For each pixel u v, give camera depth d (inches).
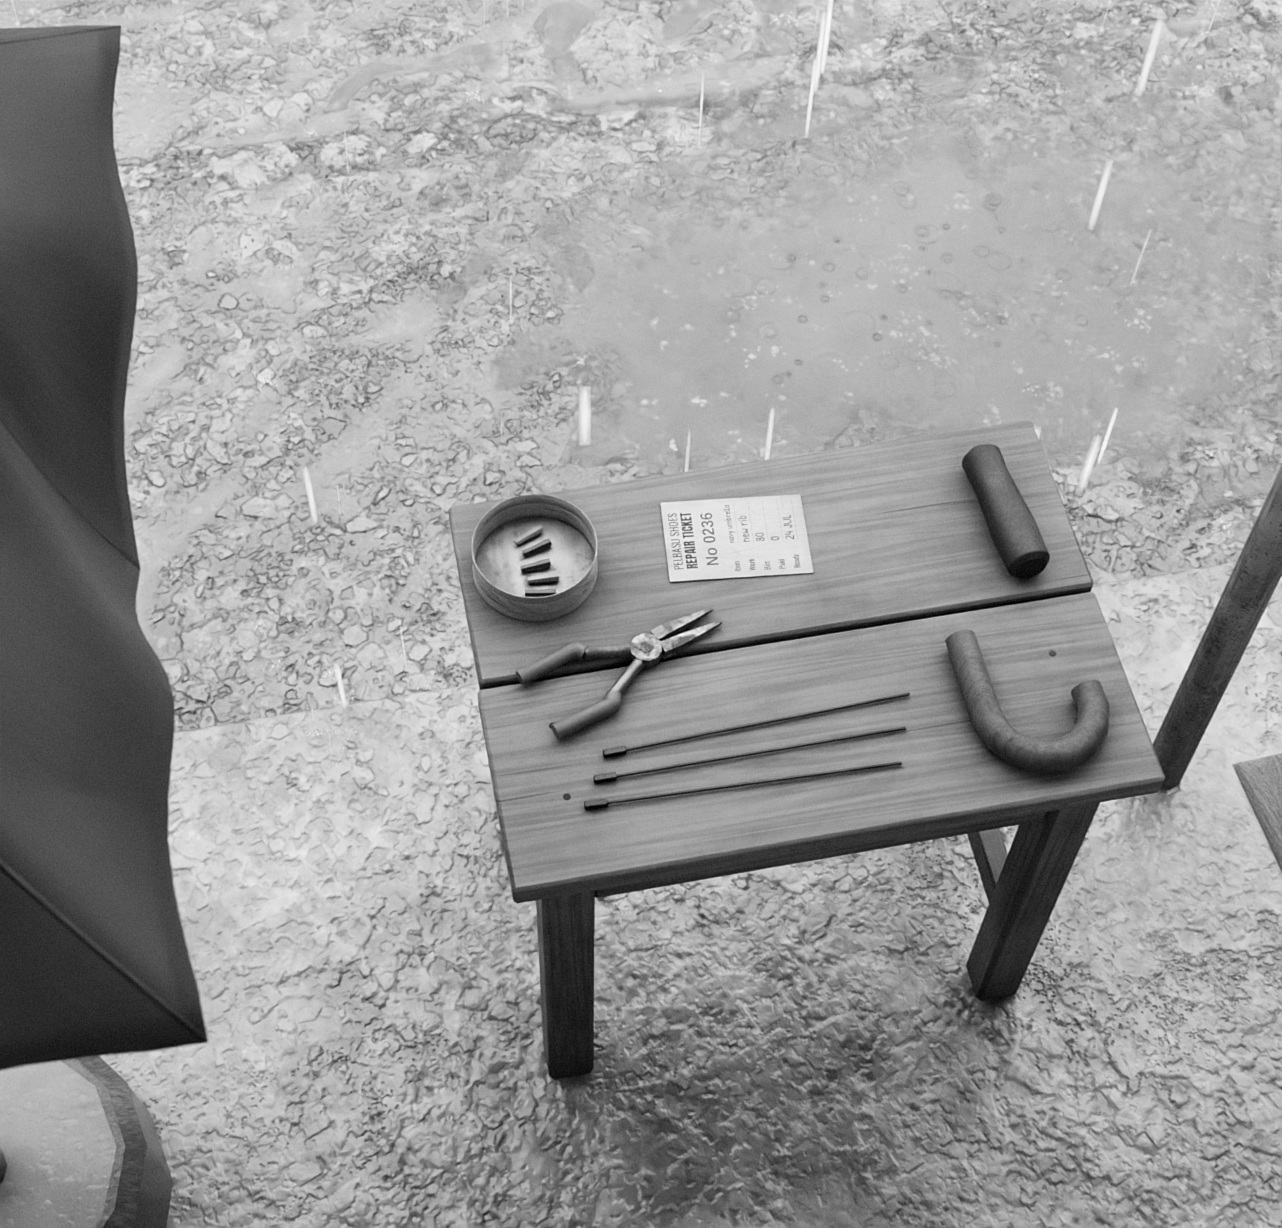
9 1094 62.45
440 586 78.49
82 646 31.53
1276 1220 65.00
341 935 69.89
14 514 31.76
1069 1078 67.49
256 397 83.52
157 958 29.81
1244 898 71.18
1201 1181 65.66
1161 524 80.52
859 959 69.70
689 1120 66.50
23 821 29.46
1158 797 73.32
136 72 94.11
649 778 54.69
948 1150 66.09
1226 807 73.14
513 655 56.74
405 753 73.83
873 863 71.70
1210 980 69.48
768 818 54.09
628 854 53.44
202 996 68.59
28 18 96.00
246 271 87.27
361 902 70.58
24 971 29.04
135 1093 66.71
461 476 81.32
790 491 60.01
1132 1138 66.40
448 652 76.74
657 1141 66.10
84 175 37.97
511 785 54.51
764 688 56.29
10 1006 29.00
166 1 96.78
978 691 55.35
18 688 30.37
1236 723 75.07
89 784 30.53
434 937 69.90
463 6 97.07
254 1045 67.67
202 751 73.75
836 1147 66.08
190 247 88.03
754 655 56.88
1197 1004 68.99
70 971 29.16
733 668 56.63
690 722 55.66
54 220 36.34
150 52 94.76
